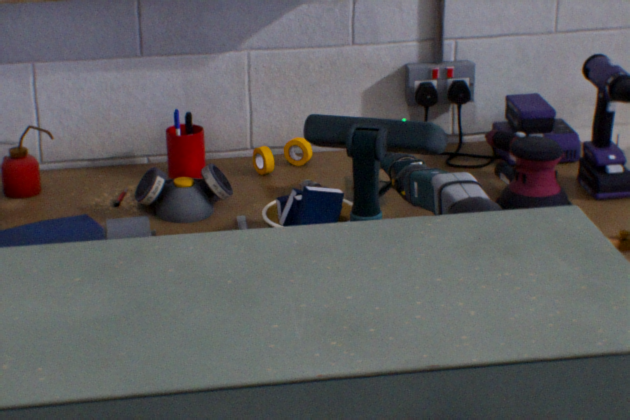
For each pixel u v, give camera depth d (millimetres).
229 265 896
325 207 2470
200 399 754
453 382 775
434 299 846
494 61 2996
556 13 2976
